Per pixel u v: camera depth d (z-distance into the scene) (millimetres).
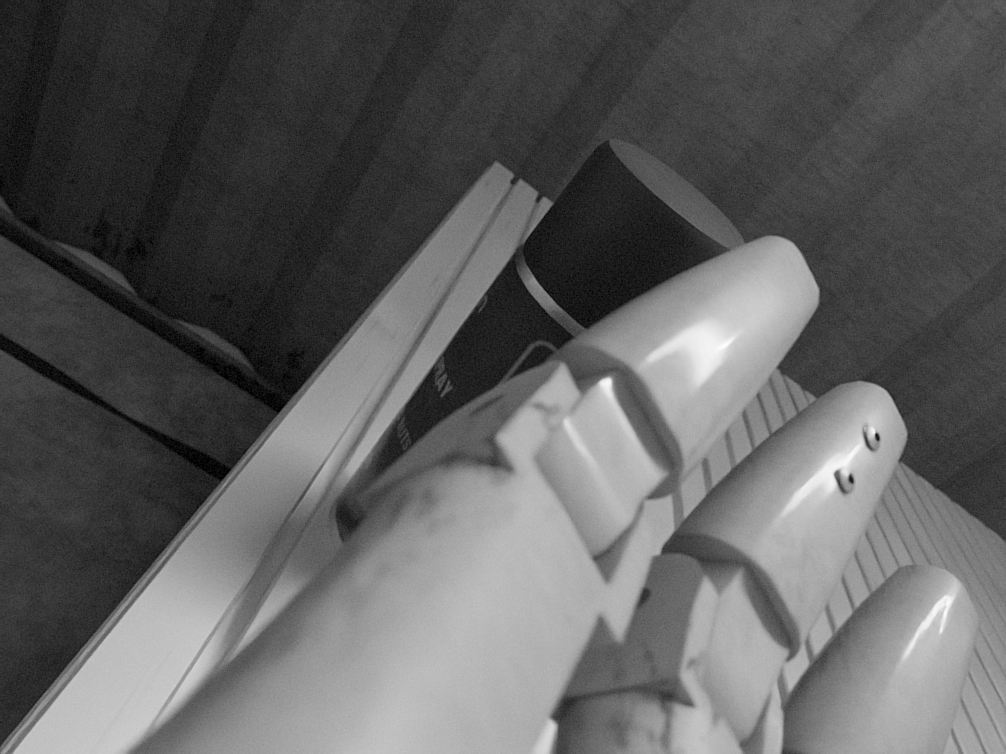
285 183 1212
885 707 58
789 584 55
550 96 1064
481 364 234
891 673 61
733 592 53
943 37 907
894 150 999
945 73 927
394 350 428
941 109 966
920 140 996
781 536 56
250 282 1326
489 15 992
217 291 1343
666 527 467
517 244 729
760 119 1027
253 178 1200
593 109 1043
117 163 1249
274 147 1170
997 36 903
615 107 1025
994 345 1134
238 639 243
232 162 1175
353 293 1268
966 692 560
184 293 1330
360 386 383
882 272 1095
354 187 1163
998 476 1252
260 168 1190
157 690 214
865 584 608
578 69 1037
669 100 1007
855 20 943
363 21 1056
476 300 547
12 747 184
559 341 217
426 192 1157
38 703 204
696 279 57
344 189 1175
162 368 1289
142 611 229
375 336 427
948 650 65
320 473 336
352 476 303
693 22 951
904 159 1015
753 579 55
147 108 1187
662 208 193
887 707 58
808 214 1052
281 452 315
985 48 912
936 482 1245
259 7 1041
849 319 1134
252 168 1187
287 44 1062
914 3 905
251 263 1305
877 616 67
